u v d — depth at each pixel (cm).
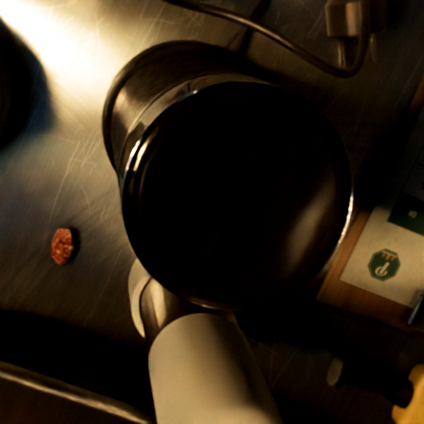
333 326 58.4
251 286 34.4
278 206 33.6
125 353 56.6
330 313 58.1
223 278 34.1
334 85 53.9
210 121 32.3
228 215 33.3
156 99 36.0
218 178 32.9
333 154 33.4
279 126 32.8
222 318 43.1
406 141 55.1
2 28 50.0
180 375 37.5
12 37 50.2
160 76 41.0
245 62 52.6
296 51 42.1
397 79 54.4
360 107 54.5
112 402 48.3
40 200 53.0
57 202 53.2
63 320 55.3
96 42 51.0
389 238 56.7
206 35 51.8
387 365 59.8
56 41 50.6
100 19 50.7
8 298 54.4
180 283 33.8
